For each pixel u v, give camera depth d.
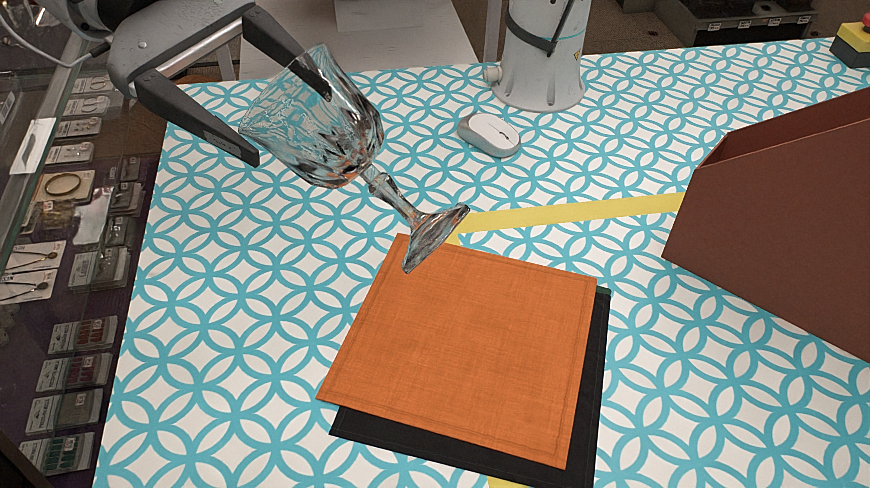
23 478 0.814
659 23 3.233
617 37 3.125
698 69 1.157
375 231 0.855
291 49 0.508
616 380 0.698
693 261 0.798
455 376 0.694
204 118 0.459
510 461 0.628
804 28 3.093
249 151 0.455
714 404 0.679
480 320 0.748
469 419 0.658
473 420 0.657
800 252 0.698
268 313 0.756
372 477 0.618
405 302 0.765
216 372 0.698
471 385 0.686
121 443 0.639
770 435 0.654
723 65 1.168
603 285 0.793
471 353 0.715
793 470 0.628
